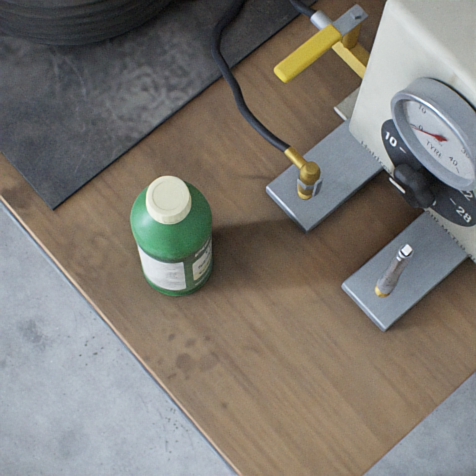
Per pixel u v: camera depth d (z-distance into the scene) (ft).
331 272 3.494
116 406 6.128
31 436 6.069
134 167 3.578
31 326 6.245
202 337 3.424
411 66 2.887
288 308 3.457
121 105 3.621
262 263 3.497
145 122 3.606
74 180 3.543
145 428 6.097
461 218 3.311
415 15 2.752
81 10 3.417
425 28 2.744
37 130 3.589
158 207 2.823
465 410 6.169
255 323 3.441
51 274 6.334
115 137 3.589
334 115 3.648
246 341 3.424
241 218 3.538
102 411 6.118
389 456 6.086
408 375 3.406
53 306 6.281
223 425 3.348
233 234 3.522
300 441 3.340
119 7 3.471
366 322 3.451
